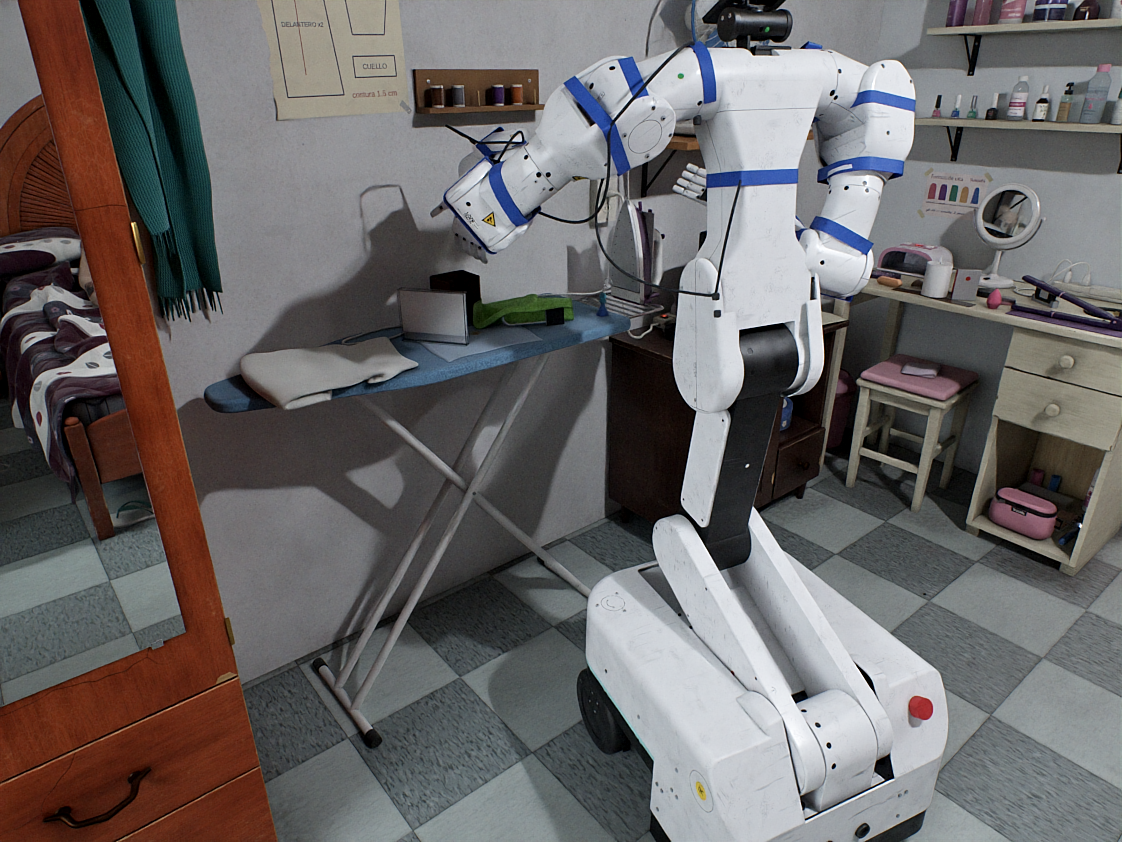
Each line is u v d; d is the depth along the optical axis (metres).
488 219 1.195
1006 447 2.412
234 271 1.543
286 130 1.519
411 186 1.730
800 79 1.164
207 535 1.686
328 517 1.871
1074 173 2.337
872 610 2.112
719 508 1.432
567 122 1.097
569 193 2.026
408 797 1.571
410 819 1.524
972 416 2.783
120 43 1.235
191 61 1.377
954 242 2.669
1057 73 2.302
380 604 1.829
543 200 1.166
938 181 2.656
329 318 1.706
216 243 1.504
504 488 2.223
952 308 2.264
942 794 1.572
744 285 1.221
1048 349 2.103
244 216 1.521
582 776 1.616
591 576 2.263
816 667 1.398
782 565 1.465
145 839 1.190
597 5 1.893
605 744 1.622
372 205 1.685
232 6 1.391
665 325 2.313
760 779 1.221
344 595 1.978
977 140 2.524
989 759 1.650
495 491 2.203
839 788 1.274
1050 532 2.299
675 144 1.931
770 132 1.165
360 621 2.039
